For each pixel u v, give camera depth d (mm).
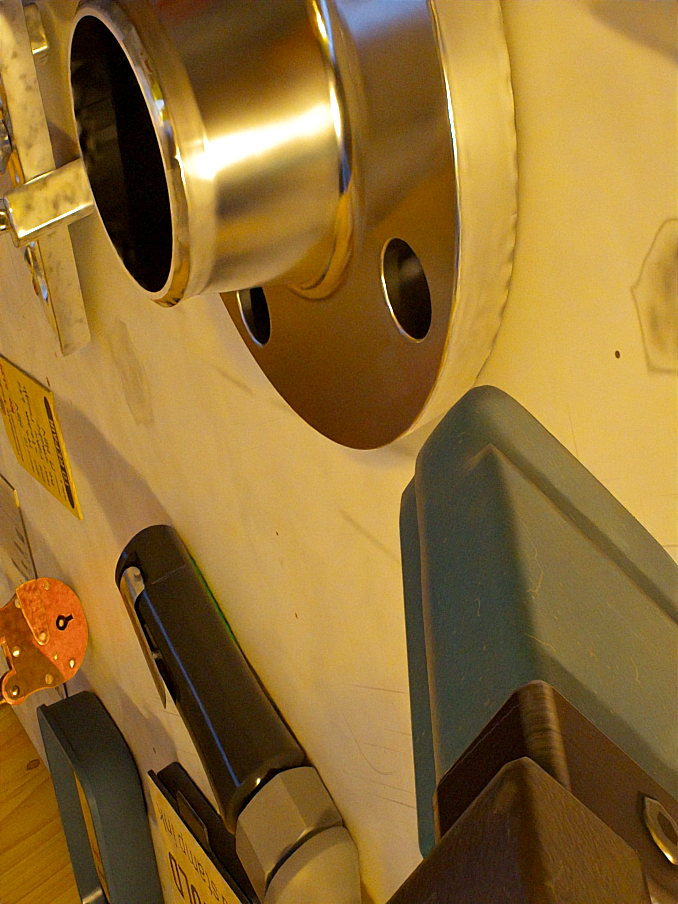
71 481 675
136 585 522
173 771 653
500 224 269
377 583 390
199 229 280
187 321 462
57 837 972
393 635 391
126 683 708
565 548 104
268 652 493
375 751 430
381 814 442
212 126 273
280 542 448
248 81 275
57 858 956
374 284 297
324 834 456
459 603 97
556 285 270
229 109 274
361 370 316
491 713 86
